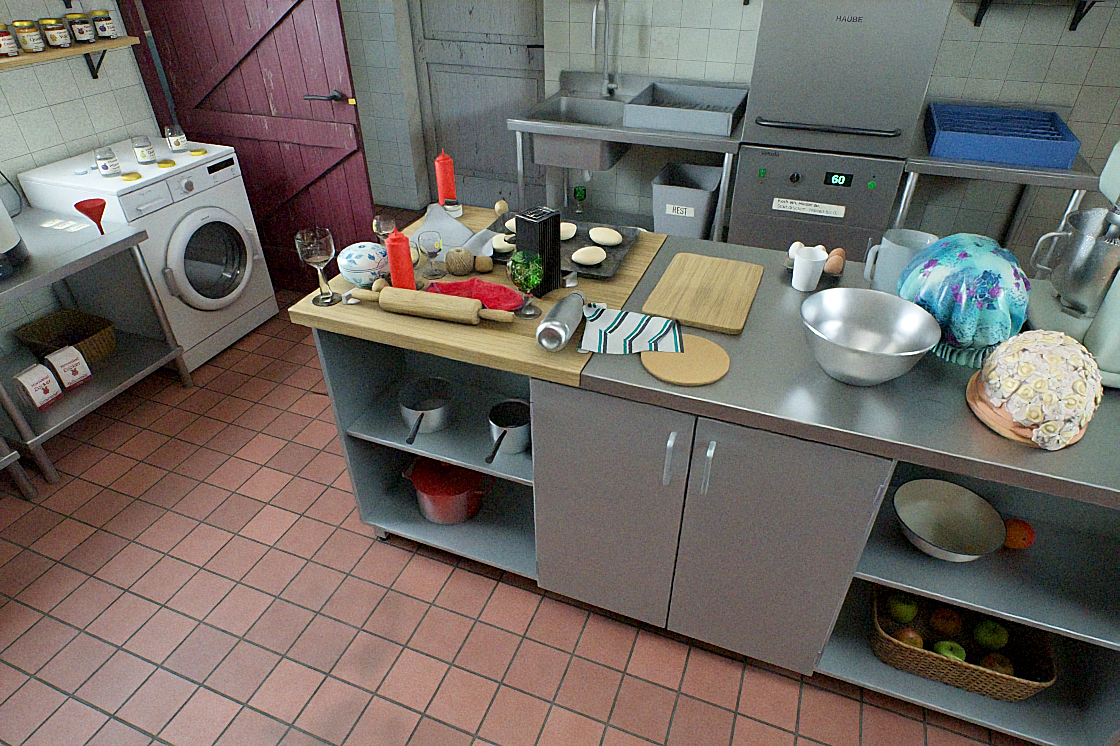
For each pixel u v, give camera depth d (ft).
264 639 6.270
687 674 5.954
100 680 5.949
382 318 5.279
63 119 9.246
